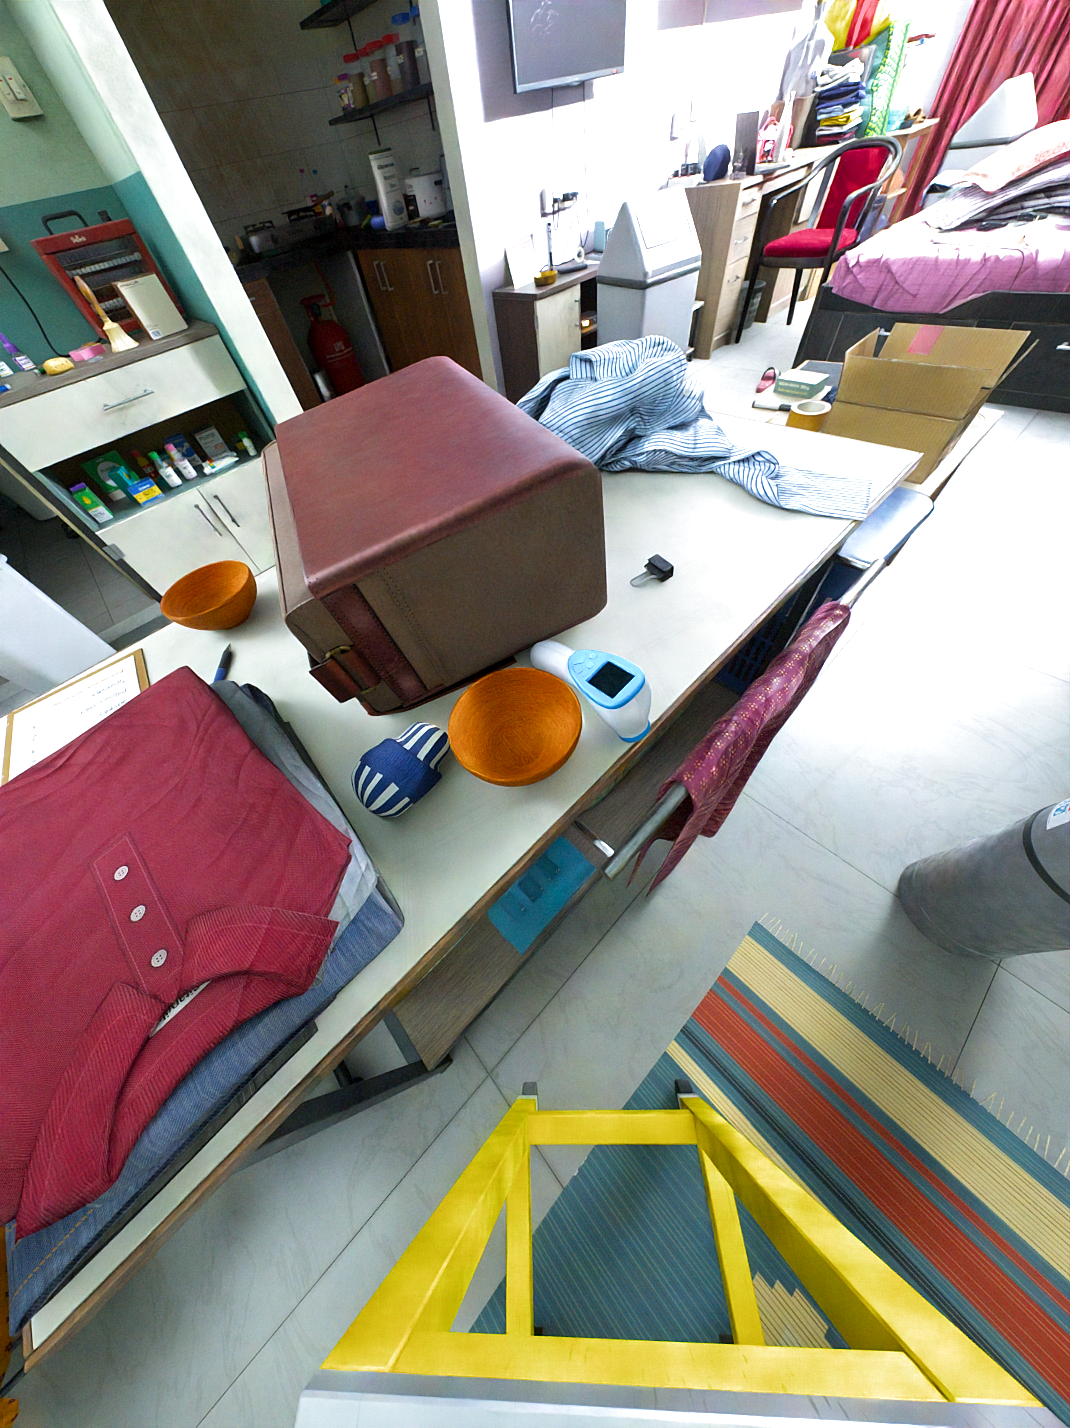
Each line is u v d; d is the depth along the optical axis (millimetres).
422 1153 784
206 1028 235
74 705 515
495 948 820
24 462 1249
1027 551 1452
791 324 3040
